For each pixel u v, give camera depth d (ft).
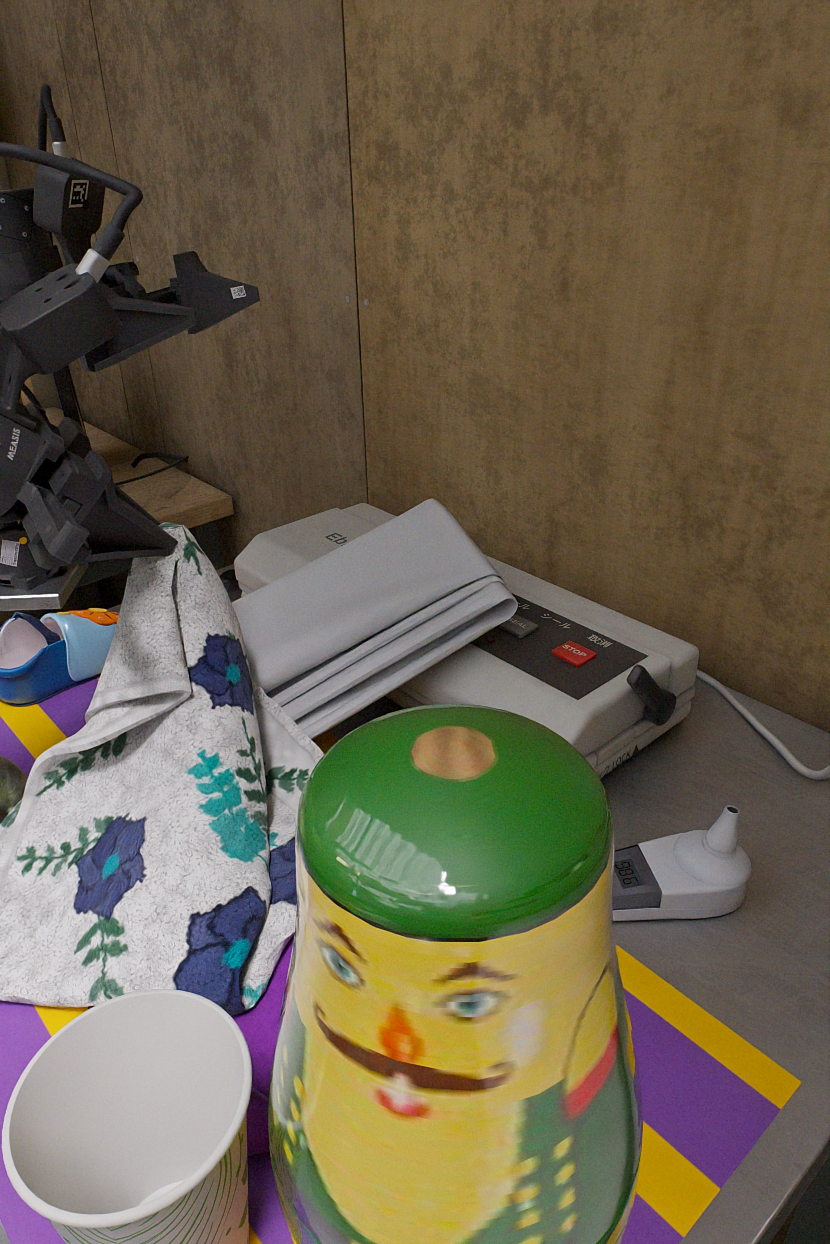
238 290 2.220
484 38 2.139
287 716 1.869
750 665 2.184
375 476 3.099
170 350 3.945
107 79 3.547
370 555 2.075
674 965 1.504
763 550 2.046
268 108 2.847
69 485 1.390
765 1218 1.157
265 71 2.796
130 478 4.128
